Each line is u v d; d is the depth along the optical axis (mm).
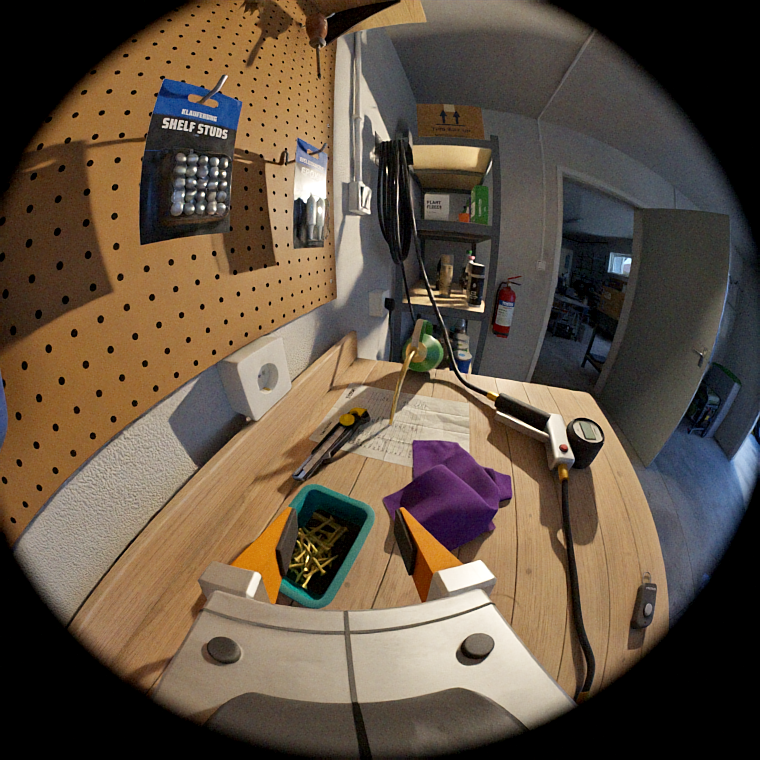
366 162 504
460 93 768
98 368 90
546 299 1501
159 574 92
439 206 812
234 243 201
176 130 58
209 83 66
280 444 309
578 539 139
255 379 248
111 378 102
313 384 383
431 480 239
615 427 1244
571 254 5208
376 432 344
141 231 78
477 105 868
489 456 287
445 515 194
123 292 103
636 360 1092
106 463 99
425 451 304
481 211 760
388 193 562
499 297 1553
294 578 146
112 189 59
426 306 986
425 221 814
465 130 588
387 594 139
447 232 1150
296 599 109
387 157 518
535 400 392
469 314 934
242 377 228
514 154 1038
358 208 466
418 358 407
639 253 911
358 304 645
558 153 861
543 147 893
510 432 324
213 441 237
